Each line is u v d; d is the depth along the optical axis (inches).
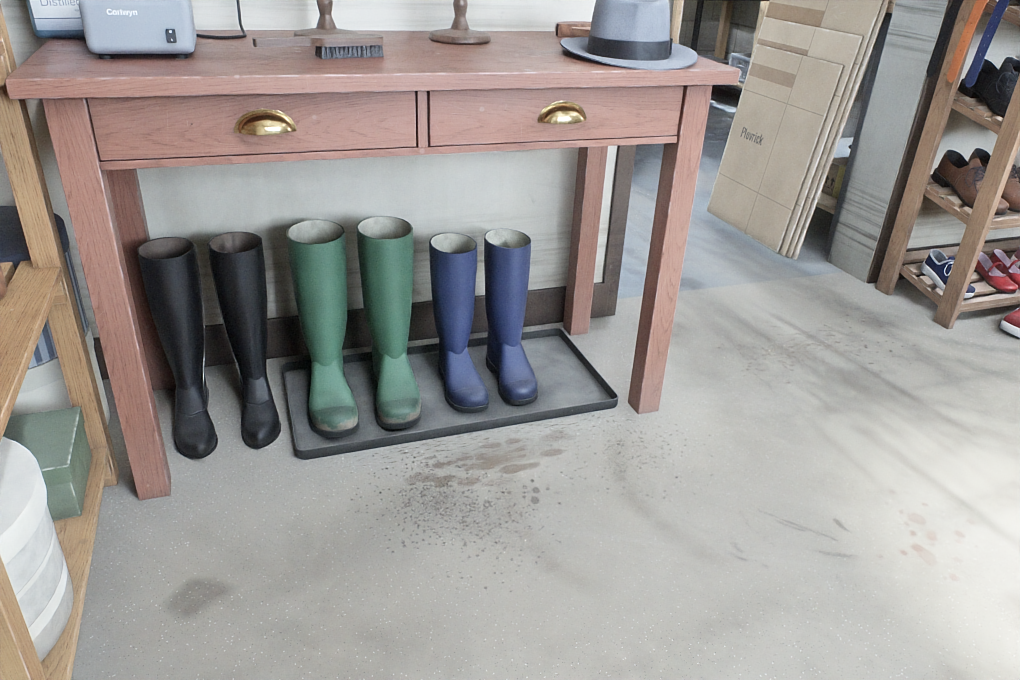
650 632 52.41
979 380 84.92
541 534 60.33
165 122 49.59
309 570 55.92
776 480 67.67
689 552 59.33
